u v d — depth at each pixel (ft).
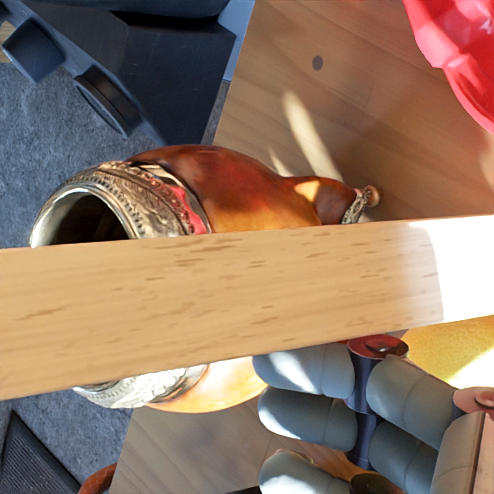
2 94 7.450
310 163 1.364
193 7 2.449
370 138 1.291
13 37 2.731
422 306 0.835
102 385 1.078
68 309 0.626
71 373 0.620
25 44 2.712
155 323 0.665
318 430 0.857
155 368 0.660
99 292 0.642
